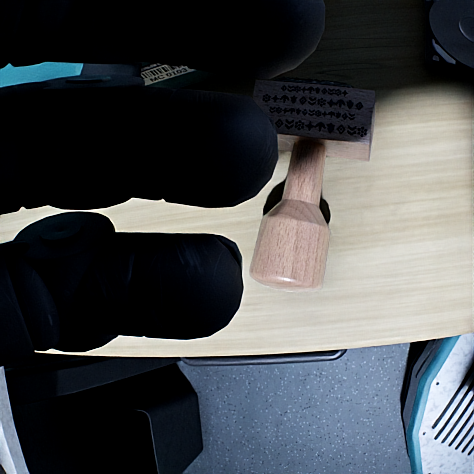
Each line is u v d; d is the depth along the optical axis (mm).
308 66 235
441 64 207
